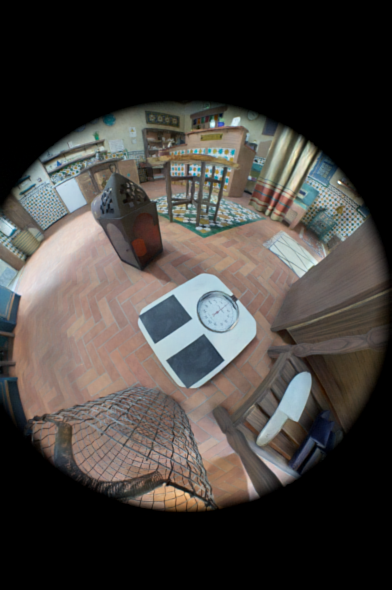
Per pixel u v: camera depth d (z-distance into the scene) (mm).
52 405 183
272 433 121
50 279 483
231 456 162
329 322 137
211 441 204
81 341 338
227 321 349
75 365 294
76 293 430
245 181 1025
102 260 520
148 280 458
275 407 161
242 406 204
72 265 524
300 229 1068
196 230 628
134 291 435
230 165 242
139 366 322
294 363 208
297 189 455
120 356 331
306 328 212
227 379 309
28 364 229
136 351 343
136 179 1828
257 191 835
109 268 491
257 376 305
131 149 1085
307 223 1266
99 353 327
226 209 875
